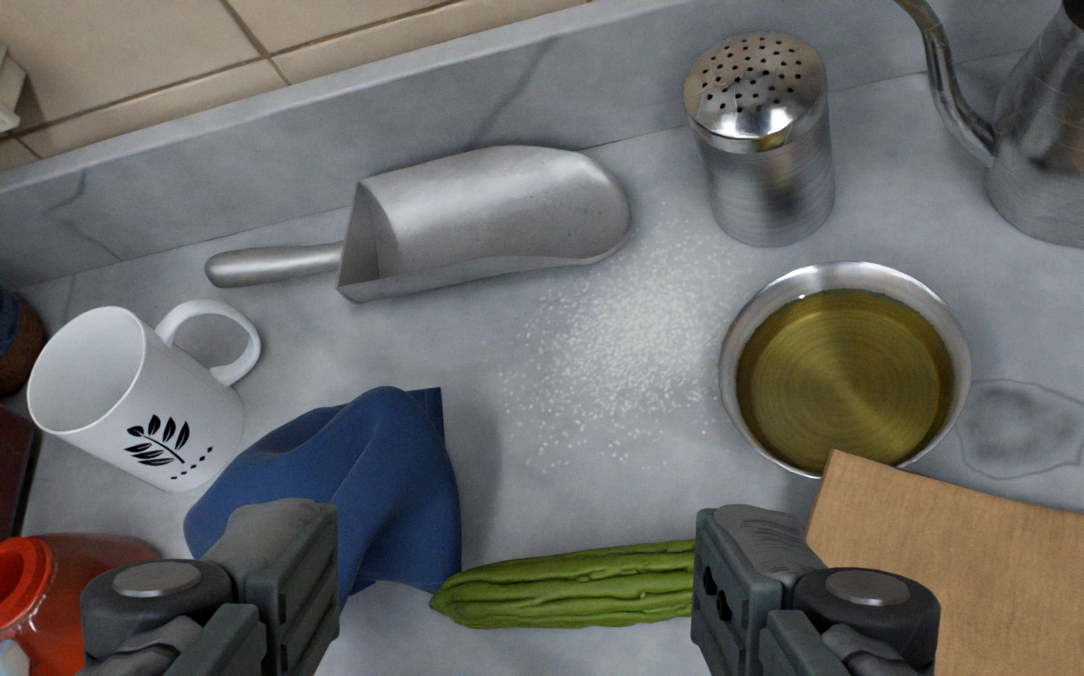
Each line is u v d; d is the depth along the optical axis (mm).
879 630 90
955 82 443
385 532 482
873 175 533
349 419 483
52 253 676
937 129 534
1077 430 435
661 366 517
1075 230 463
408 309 589
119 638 89
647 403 510
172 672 79
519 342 553
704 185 565
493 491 513
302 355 598
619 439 505
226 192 626
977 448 445
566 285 561
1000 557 412
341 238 635
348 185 626
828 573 102
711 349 513
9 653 472
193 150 588
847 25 521
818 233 526
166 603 90
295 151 594
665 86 558
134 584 93
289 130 577
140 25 548
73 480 608
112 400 580
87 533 538
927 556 414
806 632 89
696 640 128
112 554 525
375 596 505
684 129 589
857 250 514
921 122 539
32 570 485
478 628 464
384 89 550
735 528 118
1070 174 433
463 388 550
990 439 445
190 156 593
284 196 633
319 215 651
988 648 397
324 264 584
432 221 603
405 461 472
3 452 585
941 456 449
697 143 482
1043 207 461
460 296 581
